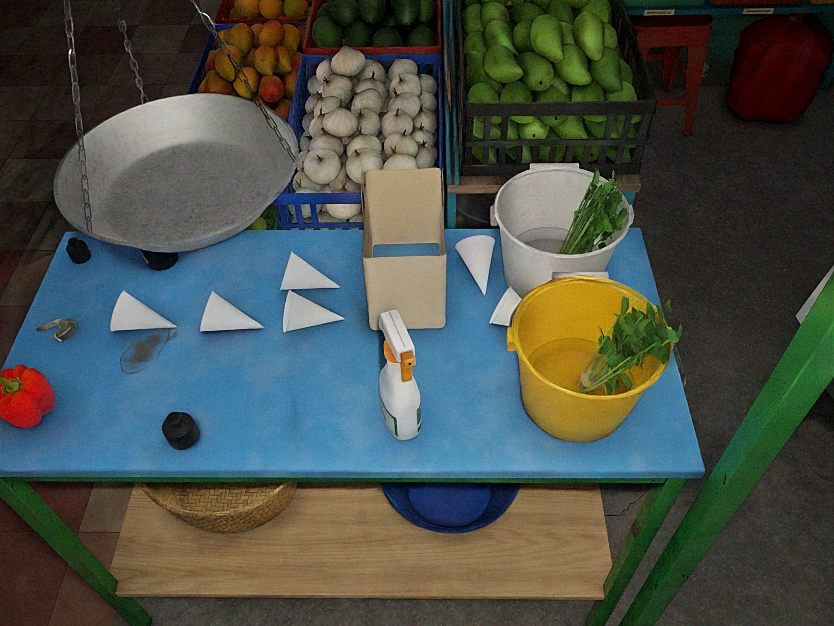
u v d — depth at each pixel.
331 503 1.611
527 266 1.145
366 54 1.717
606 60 1.279
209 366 1.166
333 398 1.121
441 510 1.589
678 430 1.071
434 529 1.441
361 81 1.612
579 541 1.542
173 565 1.529
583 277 1.057
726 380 2.083
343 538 1.558
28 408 1.048
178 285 1.281
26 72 3.216
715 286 2.314
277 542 1.556
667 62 2.922
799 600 1.686
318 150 1.432
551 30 1.275
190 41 3.353
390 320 0.931
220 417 1.104
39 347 1.199
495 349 1.174
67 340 1.207
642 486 1.879
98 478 1.100
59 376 1.160
